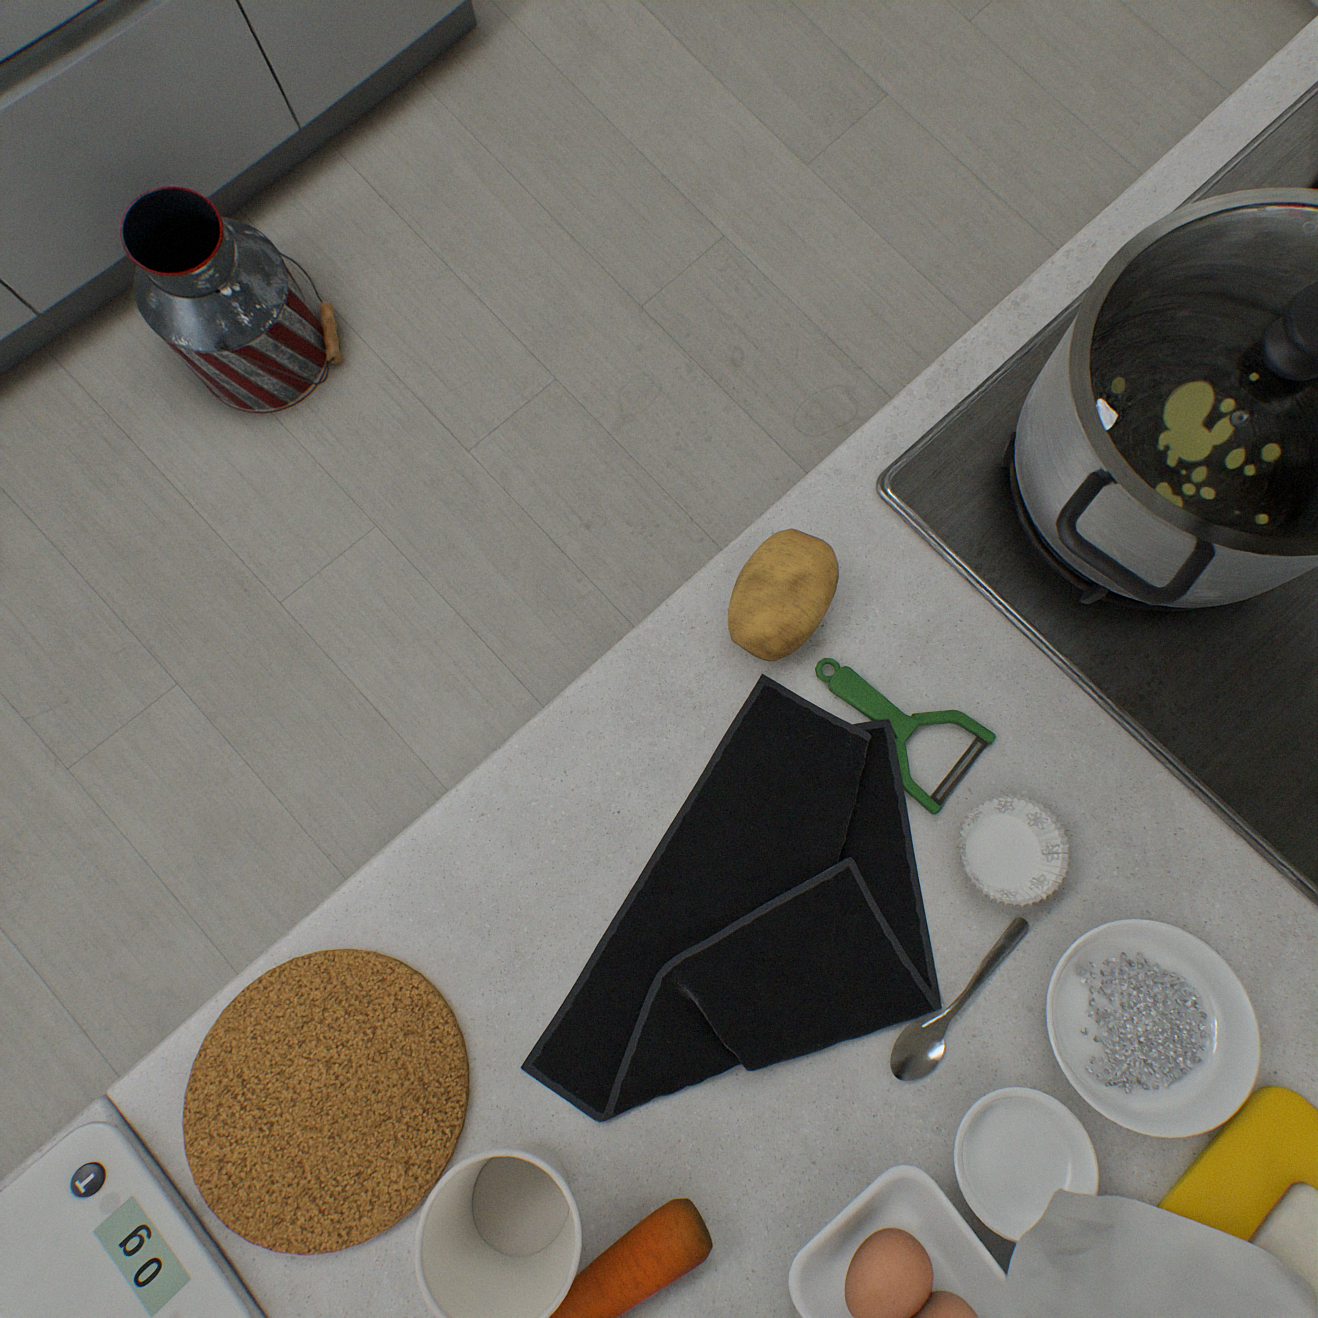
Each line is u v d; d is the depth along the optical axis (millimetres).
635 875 728
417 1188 677
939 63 1881
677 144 1850
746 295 1788
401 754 1616
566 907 724
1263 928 721
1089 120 1854
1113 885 727
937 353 1763
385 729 1624
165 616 1665
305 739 1621
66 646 1654
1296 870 720
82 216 1562
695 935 717
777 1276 675
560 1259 630
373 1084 690
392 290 1790
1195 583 663
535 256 1804
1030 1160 682
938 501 781
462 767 1611
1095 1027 698
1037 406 691
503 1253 671
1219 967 686
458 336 1771
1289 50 867
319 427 1735
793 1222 681
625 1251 651
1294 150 840
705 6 1907
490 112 1863
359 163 1841
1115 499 626
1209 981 698
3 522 1698
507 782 743
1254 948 718
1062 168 1835
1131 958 708
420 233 1813
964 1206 684
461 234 1813
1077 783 742
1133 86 1866
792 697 754
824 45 1890
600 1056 700
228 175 1673
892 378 1753
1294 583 766
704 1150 690
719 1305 672
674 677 760
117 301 1783
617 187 1832
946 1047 704
